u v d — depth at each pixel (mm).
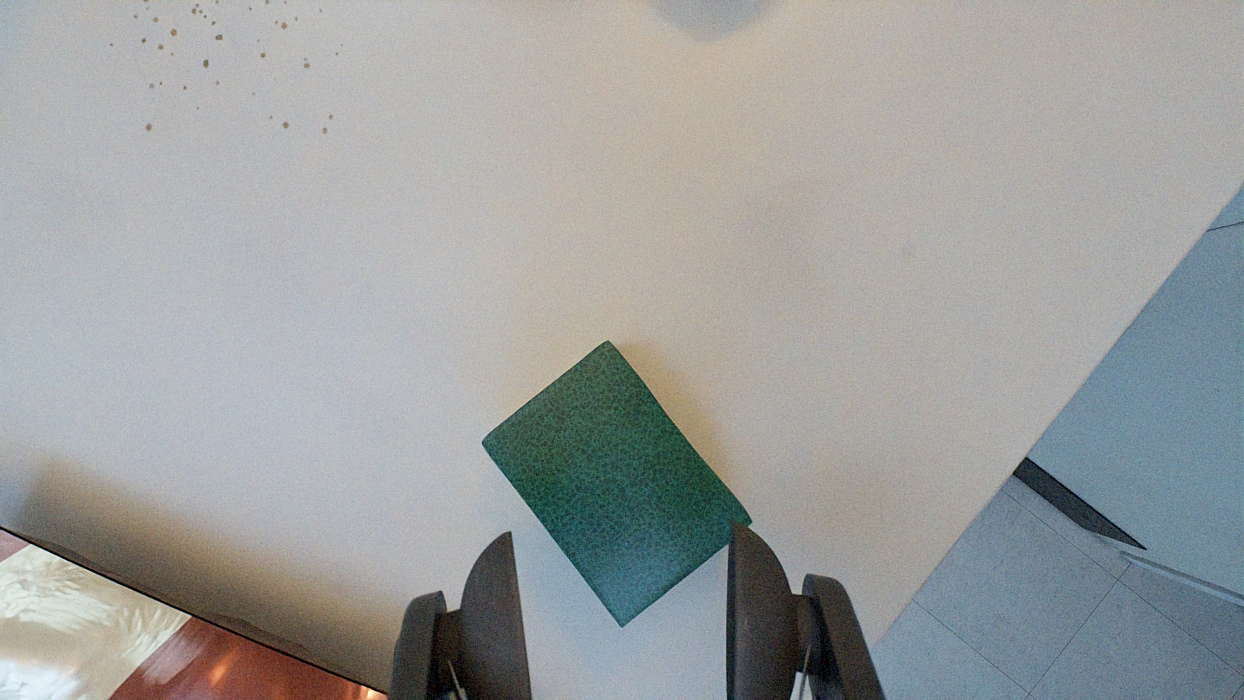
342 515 161
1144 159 159
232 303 166
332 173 167
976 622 856
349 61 169
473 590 81
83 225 169
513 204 165
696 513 134
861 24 164
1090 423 570
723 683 155
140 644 128
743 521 134
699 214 163
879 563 155
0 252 170
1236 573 638
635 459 135
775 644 73
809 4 165
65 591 132
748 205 162
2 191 171
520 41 168
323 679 133
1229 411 414
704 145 164
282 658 135
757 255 161
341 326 165
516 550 159
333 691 132
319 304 165
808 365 159
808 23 165
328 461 162
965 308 158
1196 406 435
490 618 75
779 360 159
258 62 170
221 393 165
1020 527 862
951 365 157
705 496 134
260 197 168
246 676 129
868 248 160
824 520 156
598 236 163
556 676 156
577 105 166
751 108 164
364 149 167
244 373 165
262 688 127
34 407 167
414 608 82
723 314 161
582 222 164
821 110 163
